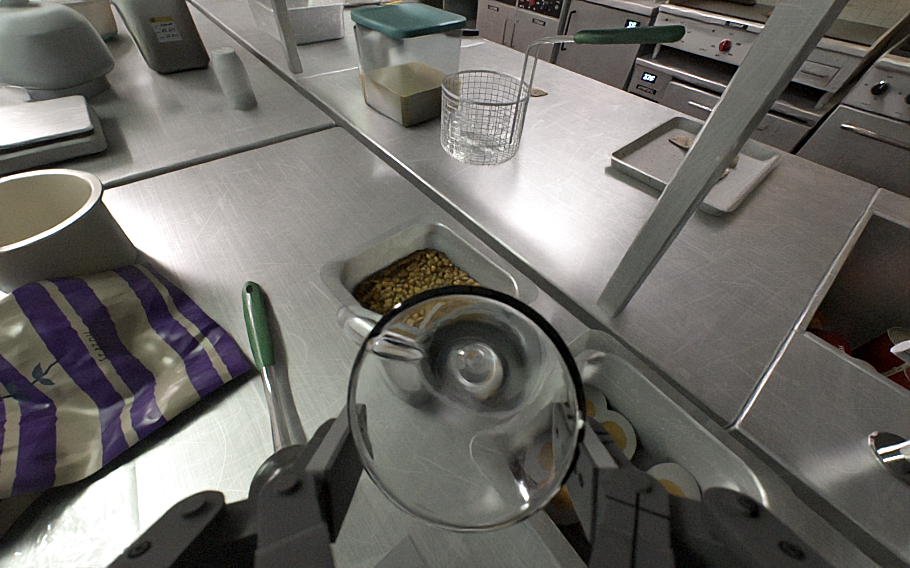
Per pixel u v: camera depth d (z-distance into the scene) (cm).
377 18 68.8
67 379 32.9
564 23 231.2
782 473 34.3
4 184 41.2
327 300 44.4
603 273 50.0
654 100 209.6
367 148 70.9
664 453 29.3
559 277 49.1
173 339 38.0
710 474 26.4
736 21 163.9
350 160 67.4
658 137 80.0
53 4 72.7
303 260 48.9
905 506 31.8
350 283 36.4
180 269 46.7
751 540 6.6
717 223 59.4
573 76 106.0
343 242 51.8
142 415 32.2
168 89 85.5
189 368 35.5
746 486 24.2
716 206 58.3
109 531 27.9
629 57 208.1
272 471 30.5
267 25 114.7
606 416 31.0
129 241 46.6
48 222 45.3
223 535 7.5
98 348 34.3
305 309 43.3
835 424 36.7
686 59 205.7
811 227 59.9
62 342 33.0
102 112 75.7
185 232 51.6
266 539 6.8
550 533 21.0
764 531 6.8
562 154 73.0
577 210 59.9
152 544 6.8
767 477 23.6
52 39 70.2
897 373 60.7
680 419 26.9
